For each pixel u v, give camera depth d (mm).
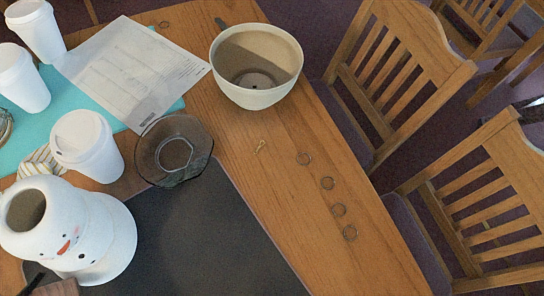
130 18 653
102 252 333
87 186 455
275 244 450
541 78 1945
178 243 432
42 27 485
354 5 1984
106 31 625
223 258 430
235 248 439
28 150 466
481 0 1494
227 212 465
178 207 458
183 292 398
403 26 688
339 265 447
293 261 443
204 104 560
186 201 465
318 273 438
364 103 898
